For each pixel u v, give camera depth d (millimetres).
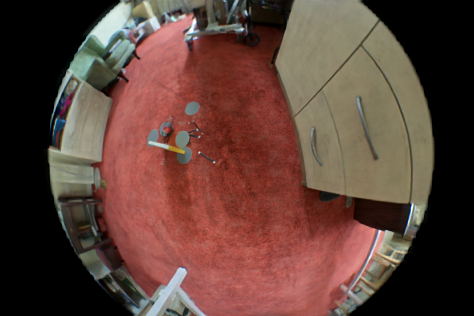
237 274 491
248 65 715
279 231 549
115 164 587
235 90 674
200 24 732
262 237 544
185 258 503
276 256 519
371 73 93
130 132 629
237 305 400
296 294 417
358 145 198
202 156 609
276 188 588
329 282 413
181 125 635
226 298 426
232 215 564
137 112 655
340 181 275
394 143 83
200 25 747
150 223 535
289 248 527
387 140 103
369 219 368
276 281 472
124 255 430
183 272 429
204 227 549
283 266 501
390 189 88
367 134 145
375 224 295
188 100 662
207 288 450
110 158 593
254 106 657
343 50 137
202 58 731
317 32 181
